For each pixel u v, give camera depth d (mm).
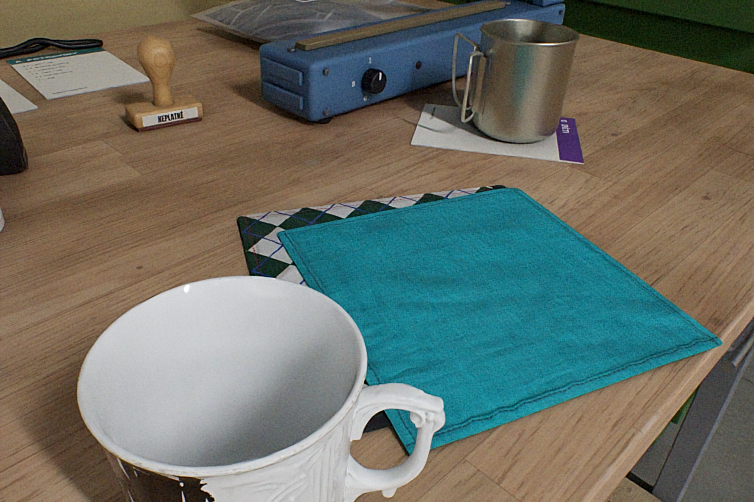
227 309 225
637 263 404
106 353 194
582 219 449
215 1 948
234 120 581
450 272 380
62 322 335
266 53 577
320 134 561
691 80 737
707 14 889
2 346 318
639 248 419
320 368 225
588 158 539
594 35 1036
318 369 226
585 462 271
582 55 810
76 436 272
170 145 529
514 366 313
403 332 332
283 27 741
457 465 267
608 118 622
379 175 496
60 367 307
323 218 430
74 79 655
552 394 300
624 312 354
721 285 387
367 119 595
